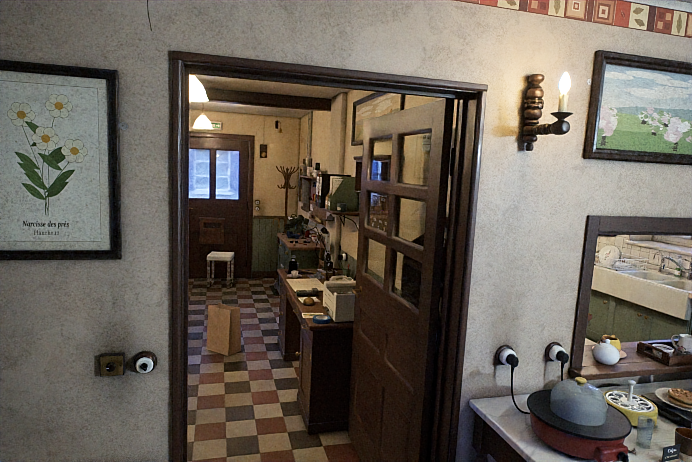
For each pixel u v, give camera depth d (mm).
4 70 1331
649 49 1905
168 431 1606
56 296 1456
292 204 7306
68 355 1489
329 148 5066
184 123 1541
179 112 1463
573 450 1515
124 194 1466
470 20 1686
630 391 1802
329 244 4545
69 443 1527
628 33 1868
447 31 1670
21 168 1379
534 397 1726
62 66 1356
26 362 1460
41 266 1433
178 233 1511
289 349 4251
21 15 1332
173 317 1543
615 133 1912
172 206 1496
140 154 1463
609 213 1966
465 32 1688
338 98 4715
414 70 1658
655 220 2018
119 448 1571
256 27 1500
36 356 1465
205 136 6820
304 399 3271
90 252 1450
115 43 1403
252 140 7000
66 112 1390
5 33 1327
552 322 1967
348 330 3088
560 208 1899
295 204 7318
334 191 4099
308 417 3125
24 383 1467
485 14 1698
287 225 4510
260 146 7043
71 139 1403
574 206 1915
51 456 1518
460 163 1841
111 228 1459
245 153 7015
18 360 1453
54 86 1372
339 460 2845
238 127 6936
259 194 7151
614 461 1486
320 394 3099
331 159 4970
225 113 6861
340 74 1577
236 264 7208
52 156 1396
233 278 7218
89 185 1433
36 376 1473
